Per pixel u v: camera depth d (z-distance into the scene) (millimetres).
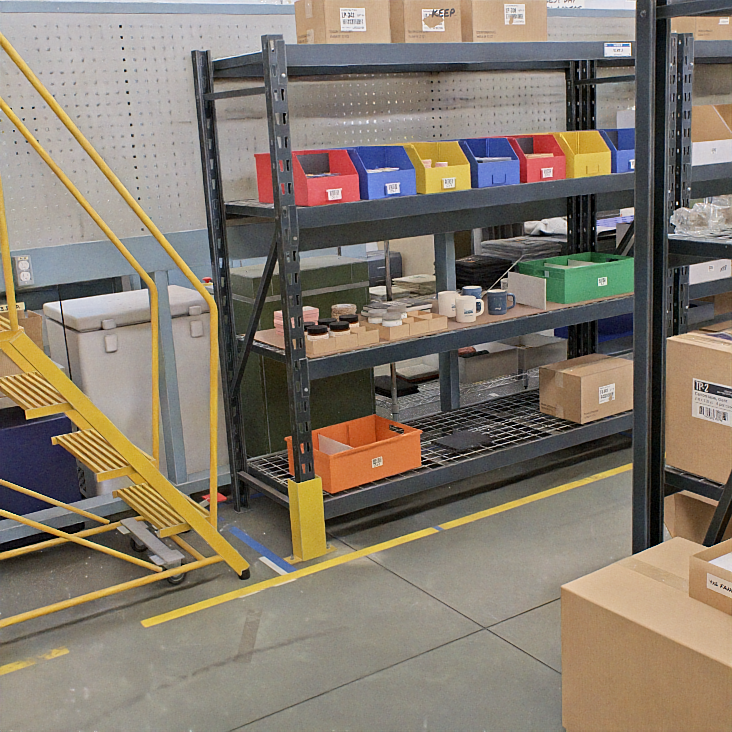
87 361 3998
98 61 3551
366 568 3551
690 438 2234
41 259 3556
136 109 3654
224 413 4372
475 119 4503
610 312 4310
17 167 3461
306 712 2705
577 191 4086
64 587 3537
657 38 2101
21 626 3272
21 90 3426
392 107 4252
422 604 3266
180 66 3717
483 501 4103
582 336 5043
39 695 2861
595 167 4149
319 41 3432
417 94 4310
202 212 3861
